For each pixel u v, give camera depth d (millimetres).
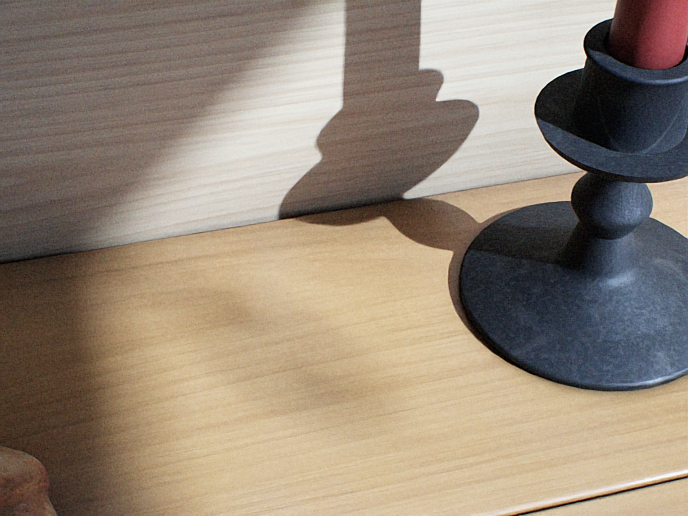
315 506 312
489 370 350
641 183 341
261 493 315
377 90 379
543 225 387
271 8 347
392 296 374
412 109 388
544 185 418
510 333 355
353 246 391
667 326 355
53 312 366
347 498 315
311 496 315
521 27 377
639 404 341
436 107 390
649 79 300
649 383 344
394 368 350
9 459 282
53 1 327
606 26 319
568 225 383
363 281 379
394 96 382
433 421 335
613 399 343
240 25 348
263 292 374
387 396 342
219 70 357
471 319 364
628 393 344
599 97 312
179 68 353
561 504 317
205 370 348
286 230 397
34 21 329
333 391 343
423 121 393
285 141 383
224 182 388
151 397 340
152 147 370
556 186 418
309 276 380
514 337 354
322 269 383
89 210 381
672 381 348
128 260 384
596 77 310
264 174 390
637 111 308
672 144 318
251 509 311
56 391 341
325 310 368
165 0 336
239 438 329
